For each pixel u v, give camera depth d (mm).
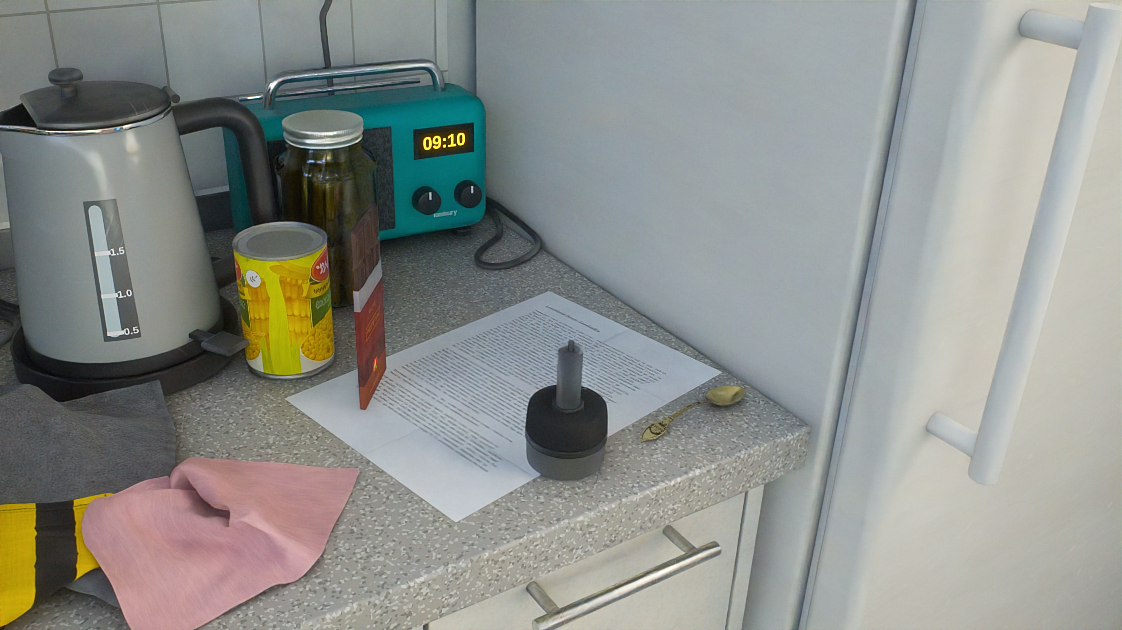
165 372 806
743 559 907
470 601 673
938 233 694
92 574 614
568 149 1048
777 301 838
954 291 728
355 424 790
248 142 851
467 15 1192
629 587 759
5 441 684
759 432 801
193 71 1039
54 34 955
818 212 777
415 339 914
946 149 670
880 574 840
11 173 756
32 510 658
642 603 850
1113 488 1049
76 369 797
